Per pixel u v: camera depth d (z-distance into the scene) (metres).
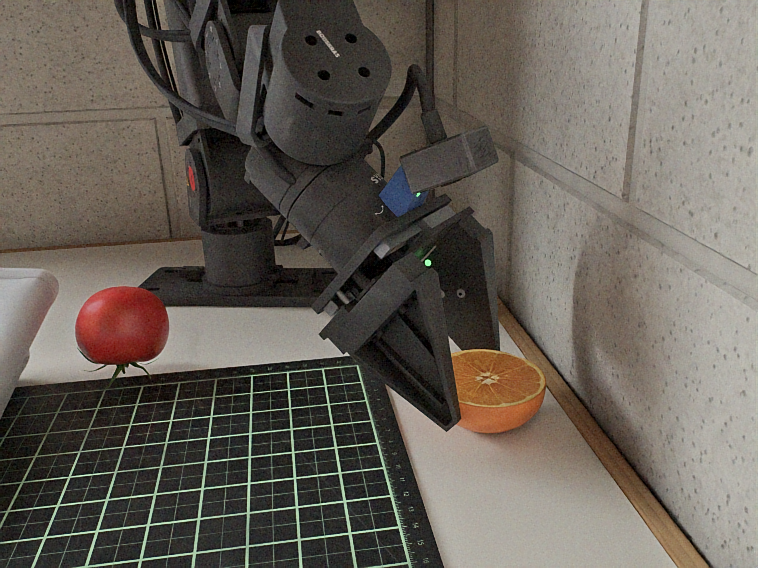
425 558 0.346
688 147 0.337
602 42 0.417
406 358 0.427
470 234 0.467
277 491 0.396
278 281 0.679
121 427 0.460
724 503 0.330
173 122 0.848
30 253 0.804
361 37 0.390
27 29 0.792
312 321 0.612
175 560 0.349
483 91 0.665
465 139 0.390
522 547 0.355
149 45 0.815
